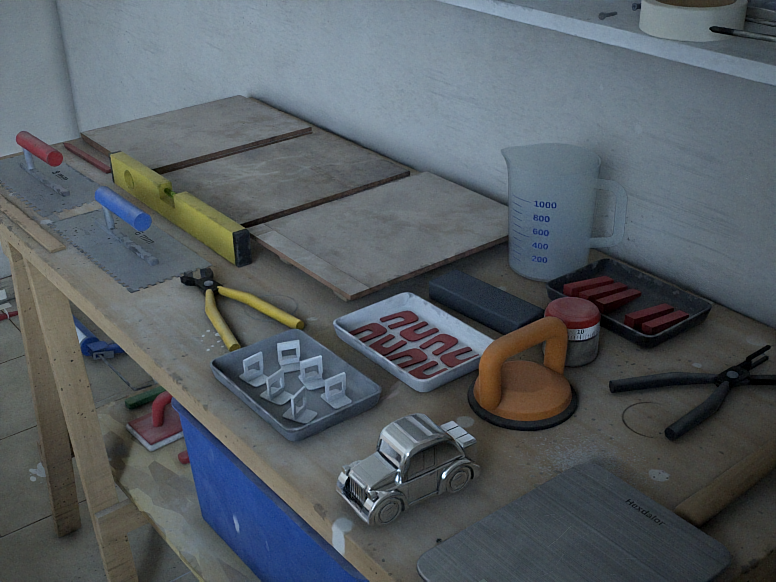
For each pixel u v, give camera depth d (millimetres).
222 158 1678
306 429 1008
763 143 1138
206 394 1095
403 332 1190
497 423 1032
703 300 1210
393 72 1642
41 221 1508
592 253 1375
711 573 821
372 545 884
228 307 1264
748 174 1167
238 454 1039
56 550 2038
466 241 1352
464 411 1057
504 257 1370
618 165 1320
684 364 1127
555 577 821
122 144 1747
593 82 1310
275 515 1426
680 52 961
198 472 1642
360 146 1759
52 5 2740
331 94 1807
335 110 1813
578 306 1122
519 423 1027
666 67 1212
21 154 1760
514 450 998
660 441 1005
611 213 1356
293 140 1747
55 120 2863
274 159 1668
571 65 1331
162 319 1241
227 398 1088
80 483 2222
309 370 1128
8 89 2750
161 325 1229
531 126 1427
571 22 1058
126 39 2446
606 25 1024
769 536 883
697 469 966
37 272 1615
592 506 896
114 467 1849
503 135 1479
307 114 1893
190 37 2175
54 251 1413
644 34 990
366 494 897
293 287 1307
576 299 1136
